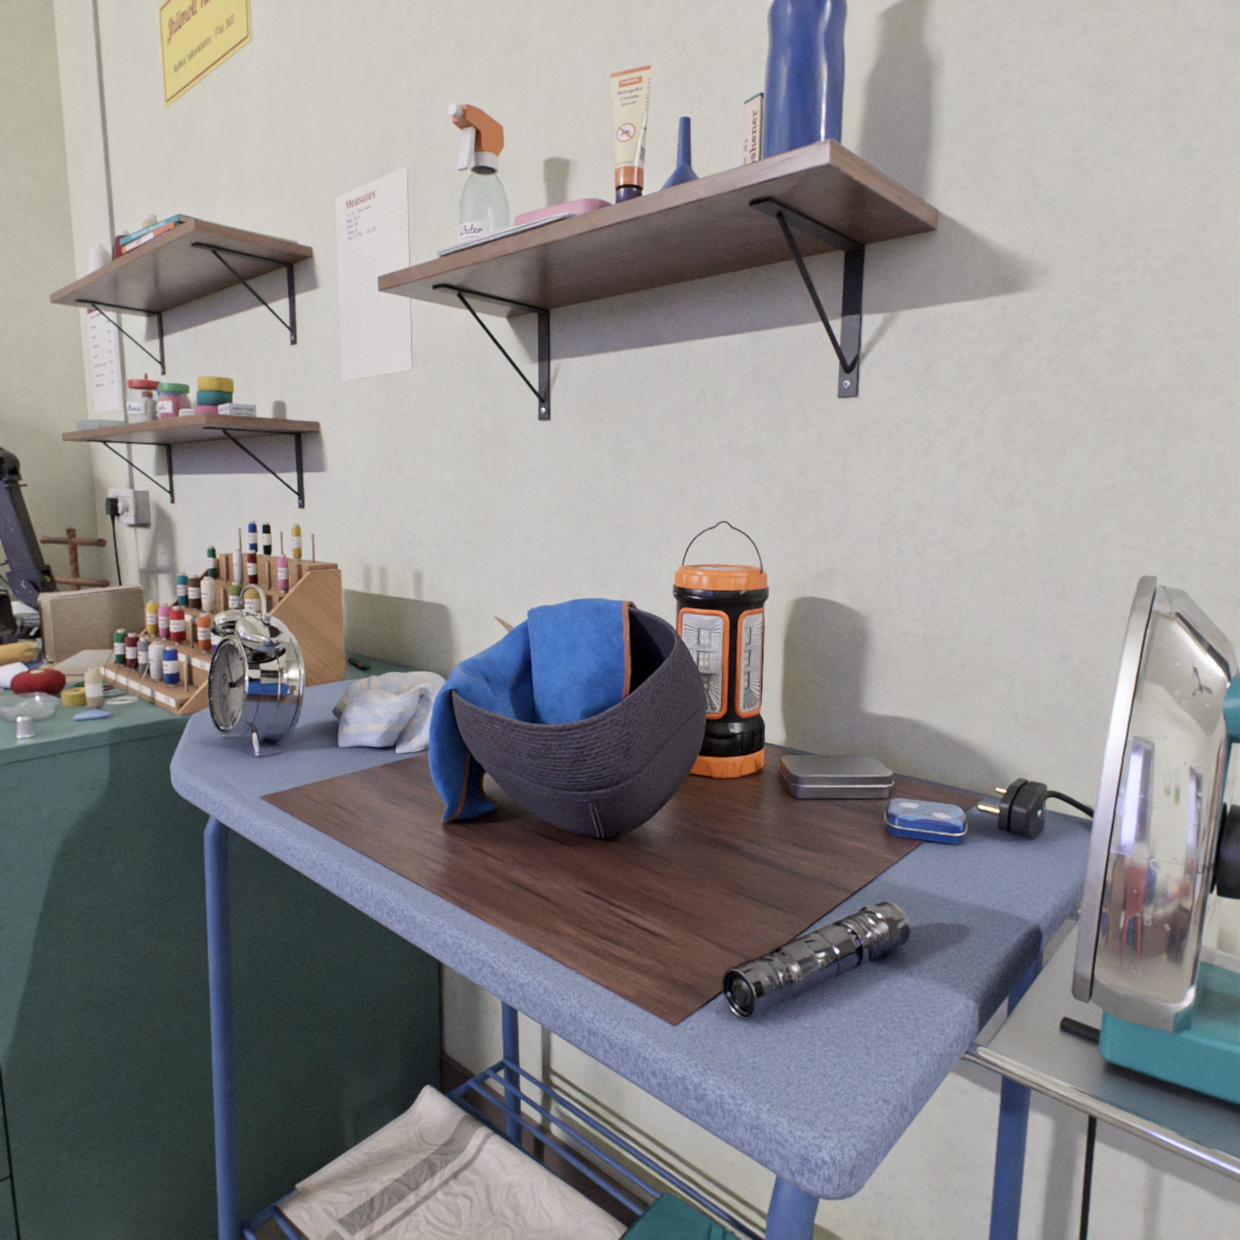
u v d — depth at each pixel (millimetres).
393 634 1417
